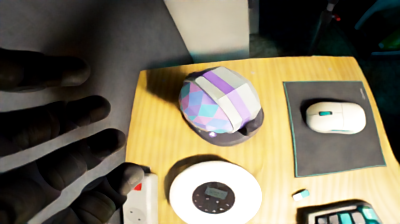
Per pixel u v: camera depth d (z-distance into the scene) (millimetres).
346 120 240
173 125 337
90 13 239
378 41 972
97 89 275
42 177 55
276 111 311
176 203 247
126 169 98
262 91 334
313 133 278
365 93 284
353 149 248
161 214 265
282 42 1275
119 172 94
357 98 285
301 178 253
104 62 293
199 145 311
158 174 300
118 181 89
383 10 858
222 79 189
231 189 243
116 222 245
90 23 245
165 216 262
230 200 236
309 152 266
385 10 855
